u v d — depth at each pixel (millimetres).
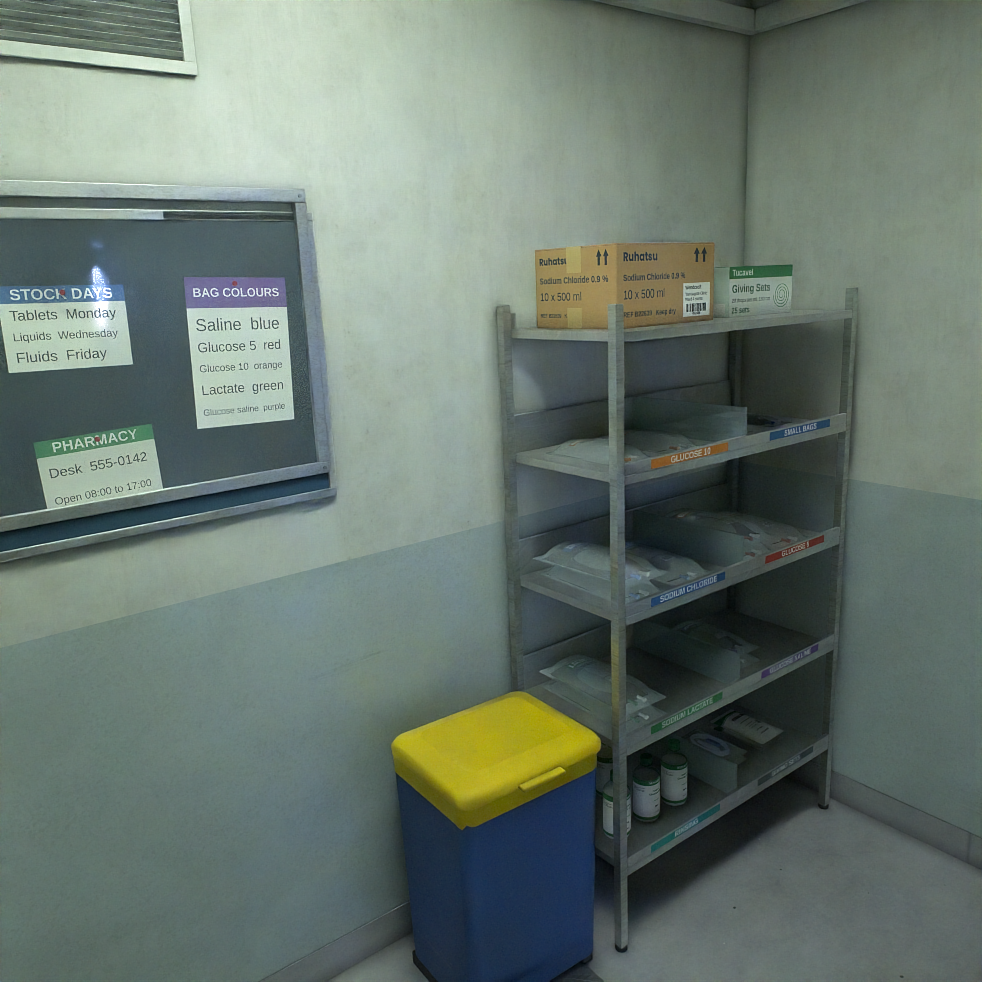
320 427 1878
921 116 2215
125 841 1783
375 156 1876
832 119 2403
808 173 2488
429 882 2016
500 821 1879
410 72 1895
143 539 1704
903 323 2348
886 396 2423
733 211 2641
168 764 1813
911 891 2379
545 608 2423
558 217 2220
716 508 2800
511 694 2226
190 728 1830
